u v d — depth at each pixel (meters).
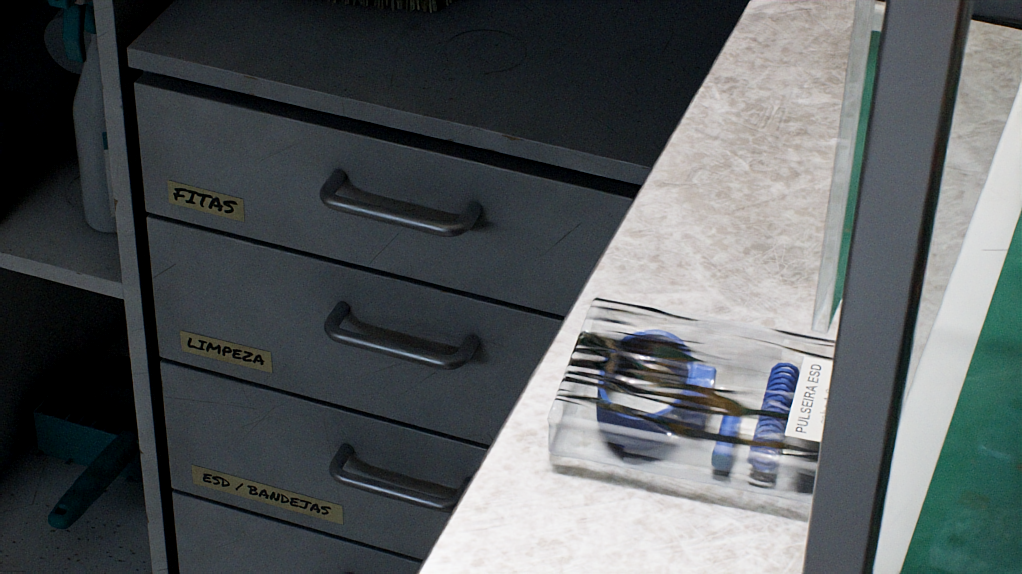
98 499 1.954
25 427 1.999
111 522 1.932
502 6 1.515
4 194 1.658
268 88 1.436
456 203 1.437
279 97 1.437
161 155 1.505
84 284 1.625
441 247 1.464
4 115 1.648
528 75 1.446
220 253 1.538
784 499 0.858
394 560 1.658
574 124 1.401
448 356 1.479
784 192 1.023
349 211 1.427
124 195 1.556
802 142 1.056
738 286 0.965
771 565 0.829
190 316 1.585
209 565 1.738
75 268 1.623
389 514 1.631
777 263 0.979
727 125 1.066
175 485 1.697
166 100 1.475
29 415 2.001
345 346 1.547
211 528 1.711
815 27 1.141
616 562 0.828
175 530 1.774
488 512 0.848
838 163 1.043
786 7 1.157
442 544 0.833
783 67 1.110
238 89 1.446
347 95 1.421
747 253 0.984
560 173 1.405
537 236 1.429
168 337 1.605
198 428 1.650
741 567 0.828
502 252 1.448
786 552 0.835
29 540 1.911
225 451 1.654
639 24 1.501
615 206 1.393
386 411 1.570
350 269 1.504
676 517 0.848
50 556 1.896
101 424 2.027
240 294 1.554
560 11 1.512
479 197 1.428
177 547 1.739
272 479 1.654
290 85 1.429
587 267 1.430
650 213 1.007
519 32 1.488
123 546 1.909
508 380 1.511
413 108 1.411
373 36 1.479
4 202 1.661
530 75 1.446
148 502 1.739
